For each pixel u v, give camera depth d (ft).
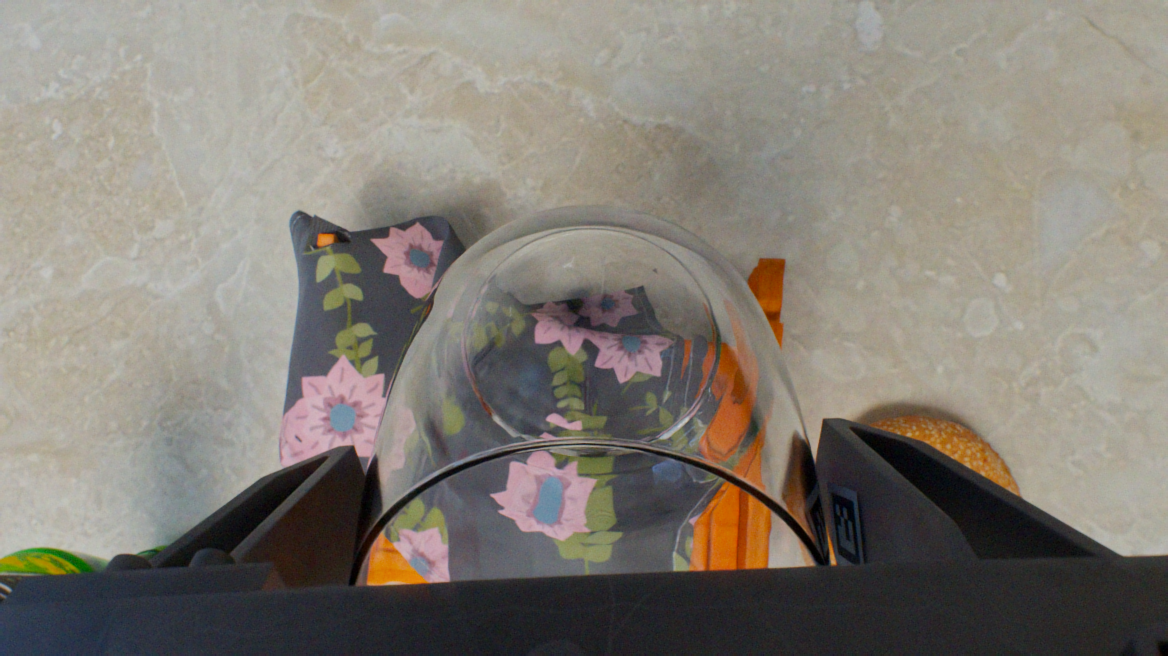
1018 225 1.041
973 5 1.072
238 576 0.193
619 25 1.134
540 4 1.152
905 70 1.076
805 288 1.070
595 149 1.124
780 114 1.094
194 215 1.197
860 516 0.338
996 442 1.024
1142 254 1.019
